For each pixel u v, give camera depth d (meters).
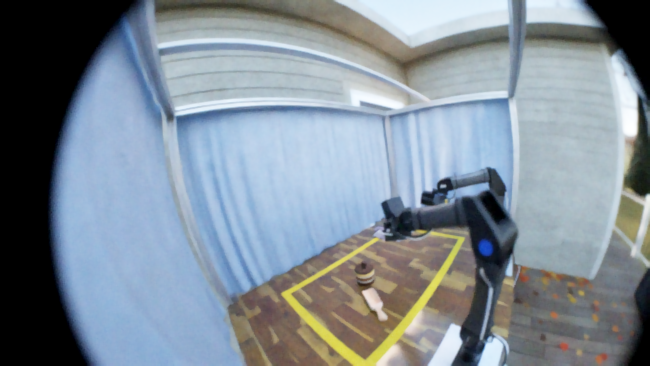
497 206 0.275
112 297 0.050
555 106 0.851
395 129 1.404
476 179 0.627
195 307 0.307
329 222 1.128
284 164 0.857
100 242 0.052
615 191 0.517
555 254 1.234
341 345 0.470
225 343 0.367
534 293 1.151
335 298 0.693
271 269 0.883
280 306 0.659
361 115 1.224
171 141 0.404
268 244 0.843
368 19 0.976
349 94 1.339
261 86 0.829
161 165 0.358
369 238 1.210
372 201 1.444
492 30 0.835
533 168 1.277
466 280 0.651
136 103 0.141
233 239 0.712
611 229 0.601
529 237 1.479
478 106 0.882
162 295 0.177
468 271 0.702
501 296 0.506
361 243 1.155
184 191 0.482
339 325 0.553
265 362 0.395
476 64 1.276
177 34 0.312
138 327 0.071
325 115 0.995
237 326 0.532
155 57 0.111
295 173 0.914
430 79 1.738
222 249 0.666
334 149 1.074
